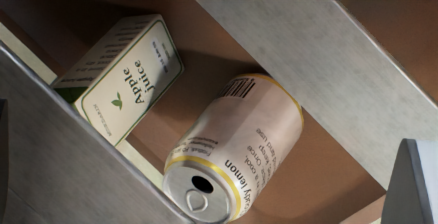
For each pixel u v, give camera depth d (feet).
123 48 2.699
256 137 2.630
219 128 2.607
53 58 2.980
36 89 1.496
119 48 2.706
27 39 2.974
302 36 1.972
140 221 1.585
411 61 2.588
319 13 1.926
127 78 2.698
